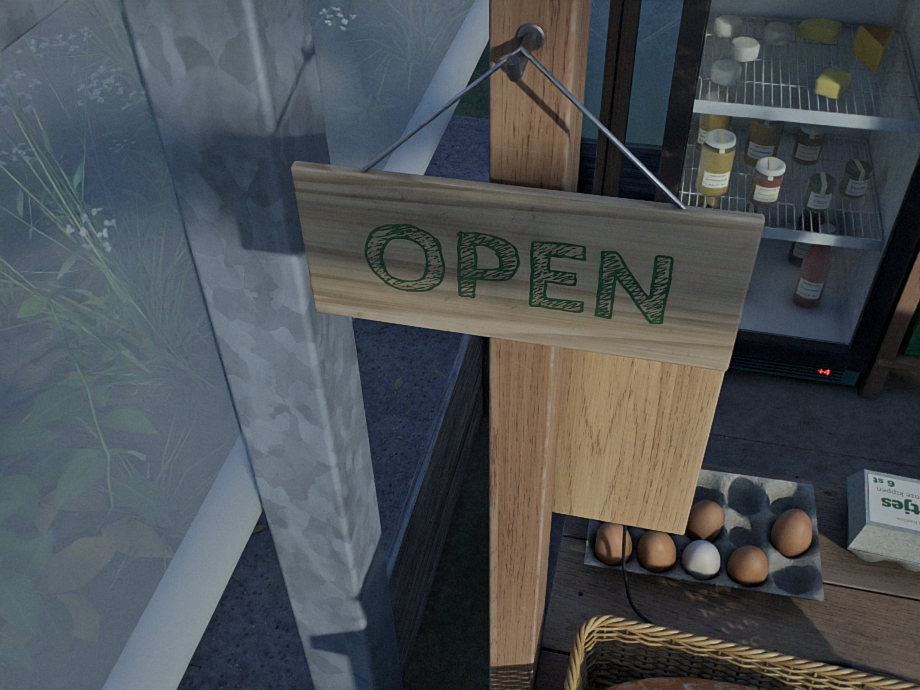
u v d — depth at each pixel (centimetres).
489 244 52.0
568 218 49.6
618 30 208.4
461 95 46.3
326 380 87.5
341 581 109.9
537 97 48.7
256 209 73.1
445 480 205.9
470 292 54.8
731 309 51.3
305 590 113.4
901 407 245.4
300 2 68.9
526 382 63.6
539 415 65.6
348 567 107.3
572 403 74.3
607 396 72.8
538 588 81.3
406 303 56.7
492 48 47.4
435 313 56.7
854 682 87.4
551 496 80.1
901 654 98.5
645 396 71.9
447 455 203.5
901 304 225.0
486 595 206.2
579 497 82.3
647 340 54.2
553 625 101.7
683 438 74.1
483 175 330.2
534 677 95.8
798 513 104.0
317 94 74.8
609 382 71.7
